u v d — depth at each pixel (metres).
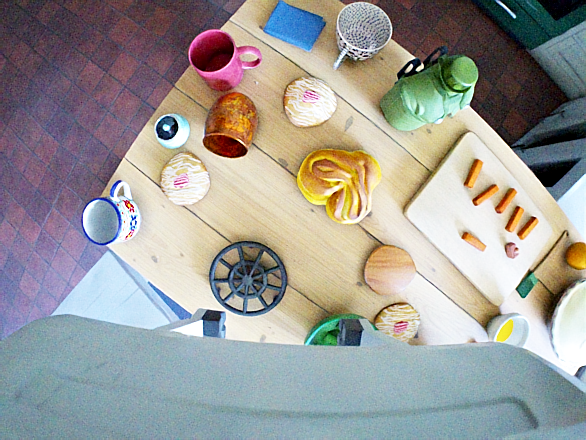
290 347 0.101
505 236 0.564
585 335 0.527
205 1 1.353
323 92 0.529
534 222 0.548
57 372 0.066
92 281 0.636
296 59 0.541
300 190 0.564
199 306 0.578
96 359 0.076
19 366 0.062
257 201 0.563
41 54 1.334
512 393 0.072
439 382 0.081
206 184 0.546
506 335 0.585
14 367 0.061
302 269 0.577
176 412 0.065
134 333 0.096
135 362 0.079
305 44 0.524
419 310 0.594
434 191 0.550
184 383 0.074
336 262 0.578
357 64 0.545
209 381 0.076
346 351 0.100
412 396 0.075
